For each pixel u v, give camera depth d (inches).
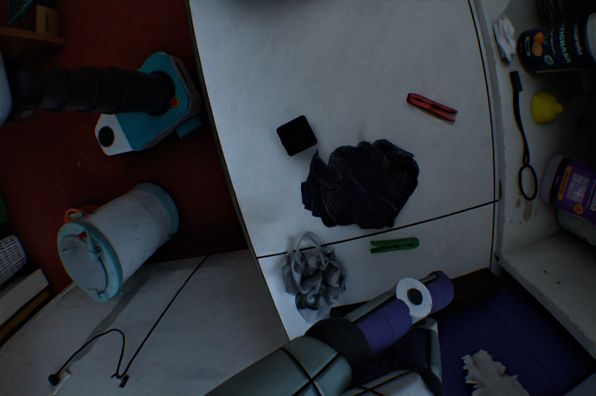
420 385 2.08
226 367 23.22
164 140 48.90
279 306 15.70
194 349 26.18
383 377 2.25
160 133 40.47
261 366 2.17
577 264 10.45
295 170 13.32
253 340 26.86
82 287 31.16
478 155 13.16
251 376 2.03
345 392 2.05
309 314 12.31
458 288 14.27
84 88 20.10
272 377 1.98
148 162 50.08
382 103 12.43
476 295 13.42
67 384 18.57
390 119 12.65
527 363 8.38
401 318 3.08
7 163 48.76
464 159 13.22
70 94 18.31
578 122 11.69
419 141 12.95
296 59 11.82
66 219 45.96
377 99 12.38
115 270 30.99
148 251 41.48
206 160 50.21
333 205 12.51
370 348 2.70
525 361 8.54
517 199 13.15
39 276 57.72
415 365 2.57
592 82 9.84
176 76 37.47
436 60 11.79
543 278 10.91
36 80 13.92
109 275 30.78
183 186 51.63
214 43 11.48
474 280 14.43
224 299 35.62
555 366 7.29
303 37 11.52
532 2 9.88
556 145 12.25
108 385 19.82
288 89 12.22
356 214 12.55
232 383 1.97
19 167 49.31
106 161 49.76
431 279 3.85
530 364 8.24
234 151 13.01
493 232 14.57
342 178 12.62
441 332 12.69
